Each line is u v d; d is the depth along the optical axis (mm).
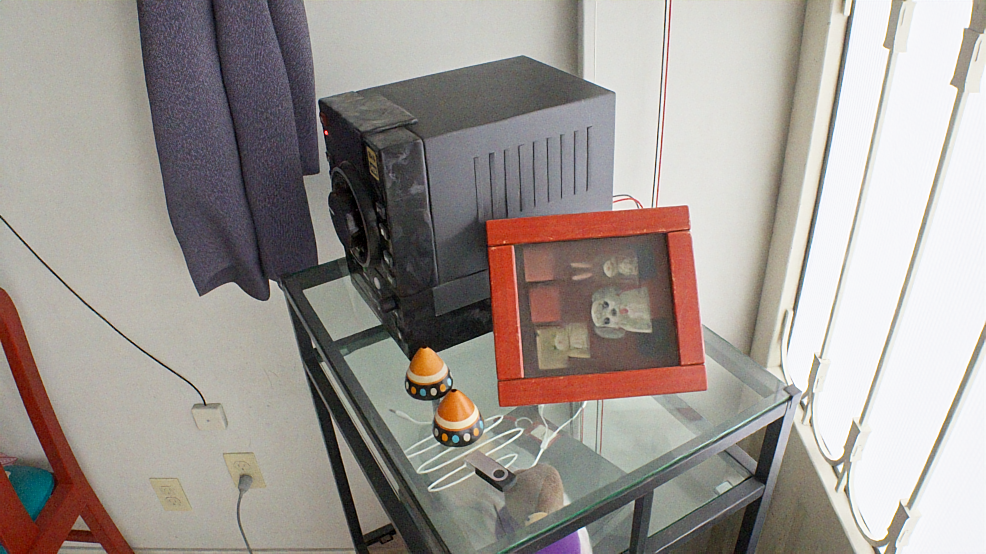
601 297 710
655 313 704
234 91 922
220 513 1585
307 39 934
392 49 1018
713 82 986
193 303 1260
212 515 1589
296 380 1360
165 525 1613
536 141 718
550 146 730
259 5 873
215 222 983
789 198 1034
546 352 706
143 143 1091
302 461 1485
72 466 1395
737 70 976
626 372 693
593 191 789
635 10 932
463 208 713
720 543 1458
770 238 1126
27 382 1247
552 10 989
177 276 1228
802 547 1081
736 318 1213
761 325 1183
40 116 1061
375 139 659
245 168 976
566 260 716
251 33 885
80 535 1524
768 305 1146
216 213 969
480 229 735
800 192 992
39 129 1073
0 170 1111
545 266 717
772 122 1018
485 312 790
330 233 1184
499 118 690
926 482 717
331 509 1572
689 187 1076
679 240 706
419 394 725
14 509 1222
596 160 771
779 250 1086
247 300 1257
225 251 1030
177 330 1294
